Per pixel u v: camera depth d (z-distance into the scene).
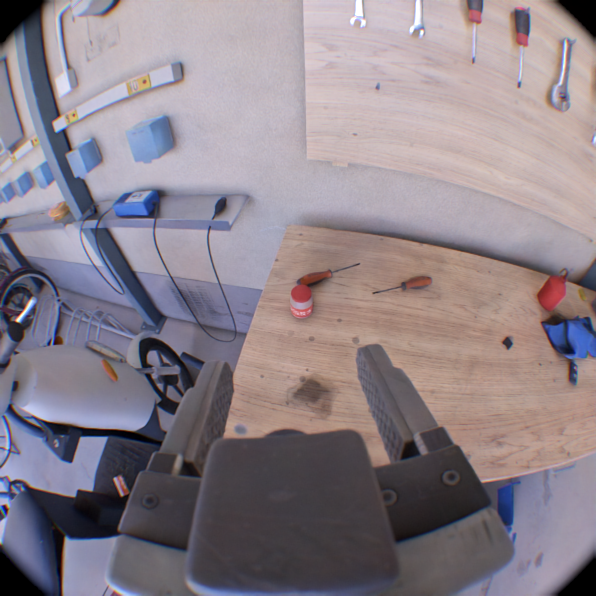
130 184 0.780
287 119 0.553
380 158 0.551
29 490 0.317
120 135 0.613
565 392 0.360
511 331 0.473
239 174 0.707
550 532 0.364
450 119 0.421
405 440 0.062
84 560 0.260
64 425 0.405
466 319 0.500
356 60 0.374
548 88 0.240
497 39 0.217
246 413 0.407
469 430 0.362
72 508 0.436
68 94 0.445
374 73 0.389
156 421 0.743
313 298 0.544
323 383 0.437
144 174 0.740
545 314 0.492
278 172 0.683
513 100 0.316
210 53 0.414
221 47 0.401
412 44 0.310
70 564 0.203
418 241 0.764
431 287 0.554
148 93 0.499
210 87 0.494
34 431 0.690
